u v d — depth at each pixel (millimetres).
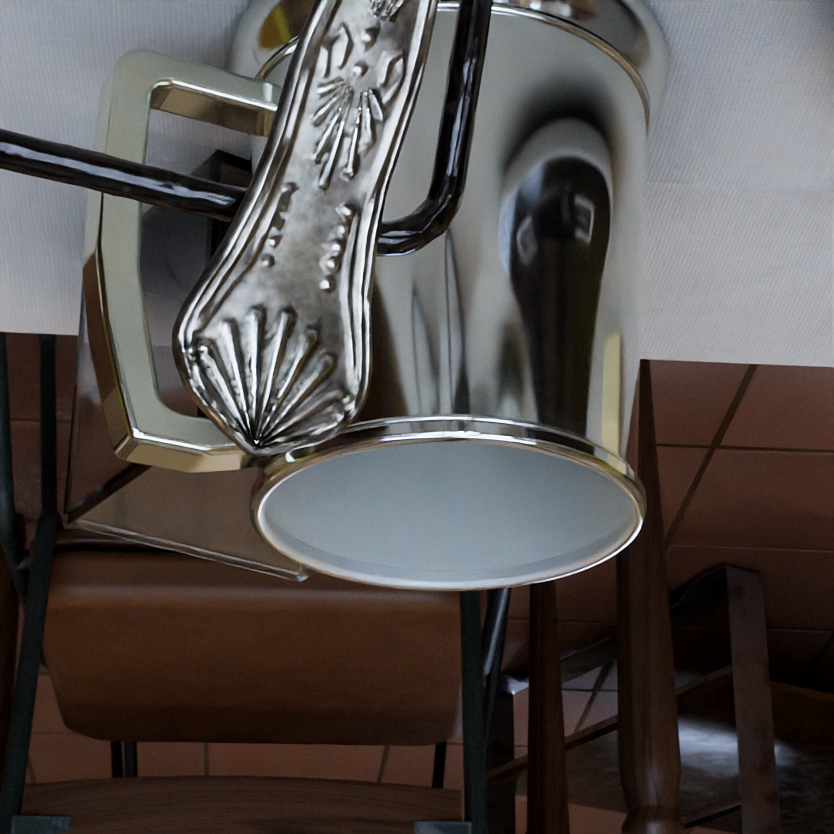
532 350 458
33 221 605
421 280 461
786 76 540
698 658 3229
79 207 598
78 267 628
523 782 3235
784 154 572
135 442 452
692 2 513
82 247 618
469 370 453
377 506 527
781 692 2849
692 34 525
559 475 524
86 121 560
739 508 2719
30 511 2742
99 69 539
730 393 2428
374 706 1943
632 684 1997
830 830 3461
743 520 2754
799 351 674
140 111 483
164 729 2006
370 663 1839
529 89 481
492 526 526
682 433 2524
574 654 3131
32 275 633
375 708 1948
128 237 469
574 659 3146
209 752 3669
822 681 3321
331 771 3766
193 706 1945
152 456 458
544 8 489
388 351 456
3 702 2632
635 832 1941
